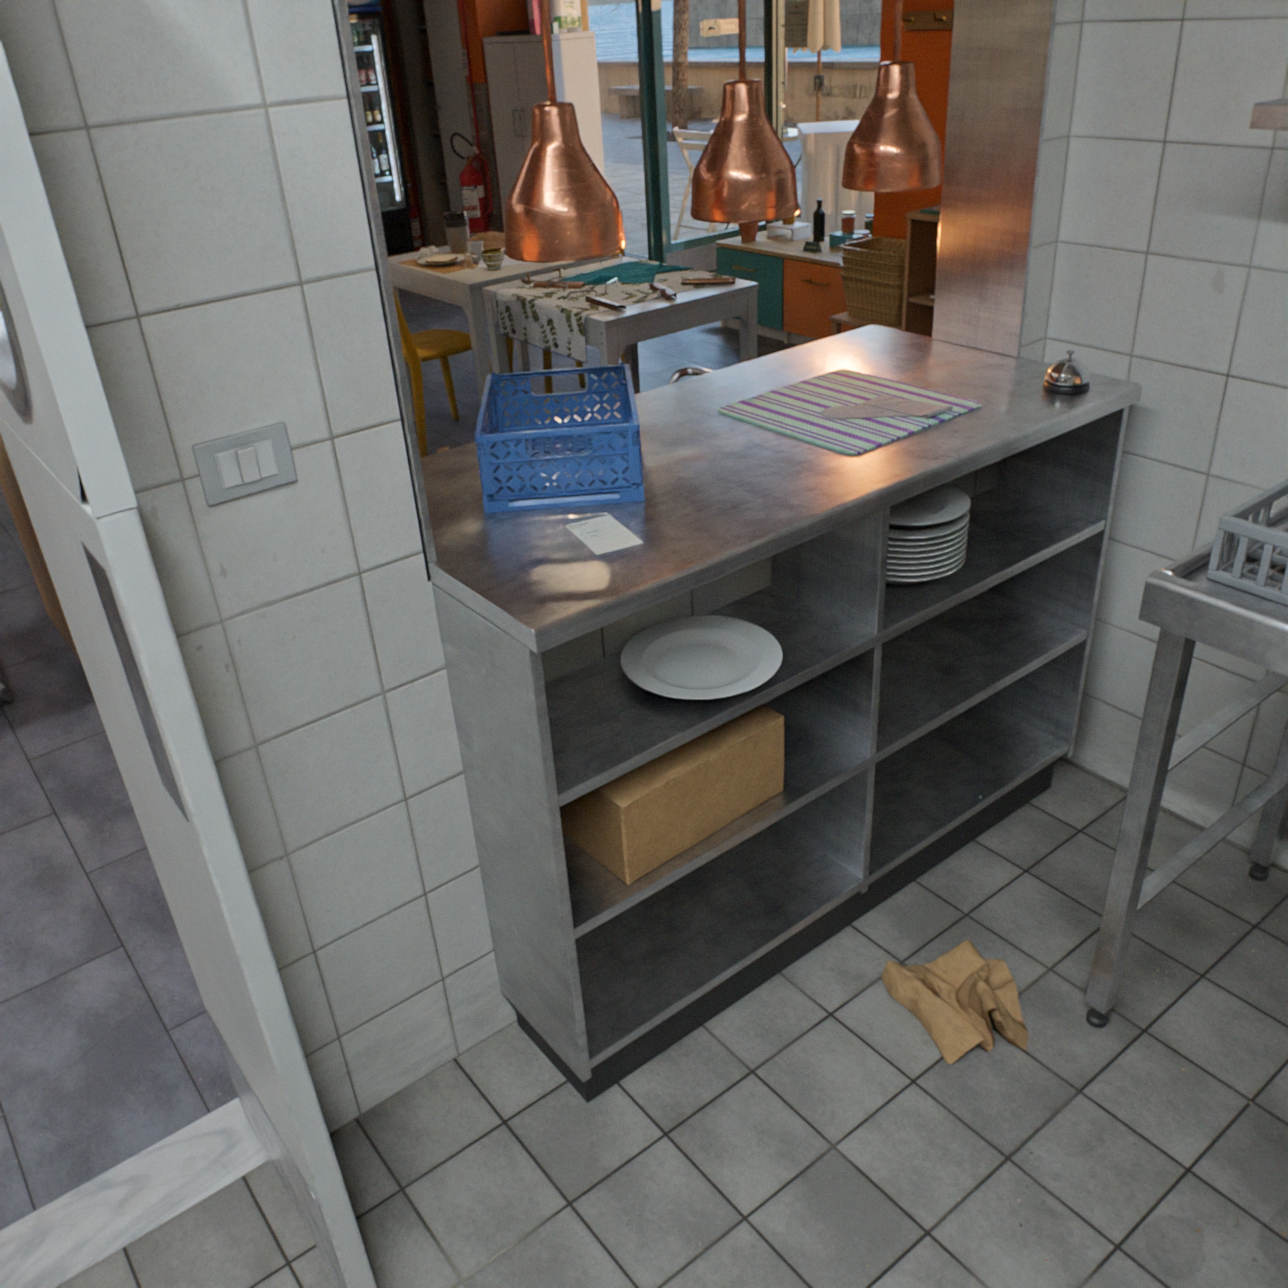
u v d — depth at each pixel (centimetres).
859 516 175.5
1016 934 225.7
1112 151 213.2
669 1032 204.6
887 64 192.0
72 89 115.7
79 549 113.9
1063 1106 190.7
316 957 178.3
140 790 146.6
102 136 119.0
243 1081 174.1
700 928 213.2
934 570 202.0
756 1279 168.1
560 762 167.0
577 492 177.2
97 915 246.4
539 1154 188.8
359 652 162.6
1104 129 213.0
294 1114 140.2
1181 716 244.6
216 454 138.3
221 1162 190.6
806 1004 213.4
